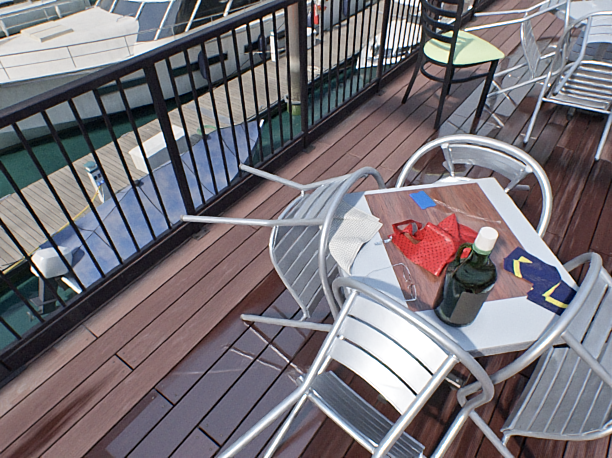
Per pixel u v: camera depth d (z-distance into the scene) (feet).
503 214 4.803
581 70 9.052
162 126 6.293
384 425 4.359
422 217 4.772
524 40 10.532
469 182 5.230
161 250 7.414
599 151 9.537
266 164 9.018
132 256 6.912
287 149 9.425
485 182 5.228
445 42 9.328
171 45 5.781
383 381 3.395
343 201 4.918
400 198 5.014
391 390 3.364
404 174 5.210
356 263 4.286
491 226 4.659
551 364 4.983
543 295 3.950
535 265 4.221
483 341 3.636
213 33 6.249
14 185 4.879
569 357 4.871
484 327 3.736
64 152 5.203
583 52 8.748
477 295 3.349
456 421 4.408
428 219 4.748
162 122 6.223
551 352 5.168
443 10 8.855
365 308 3.650
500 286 4.060
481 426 4.556
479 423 4.556
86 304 6.530
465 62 9.587
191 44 6.008
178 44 5.835
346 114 11.060
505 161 4.869
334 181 5.337
